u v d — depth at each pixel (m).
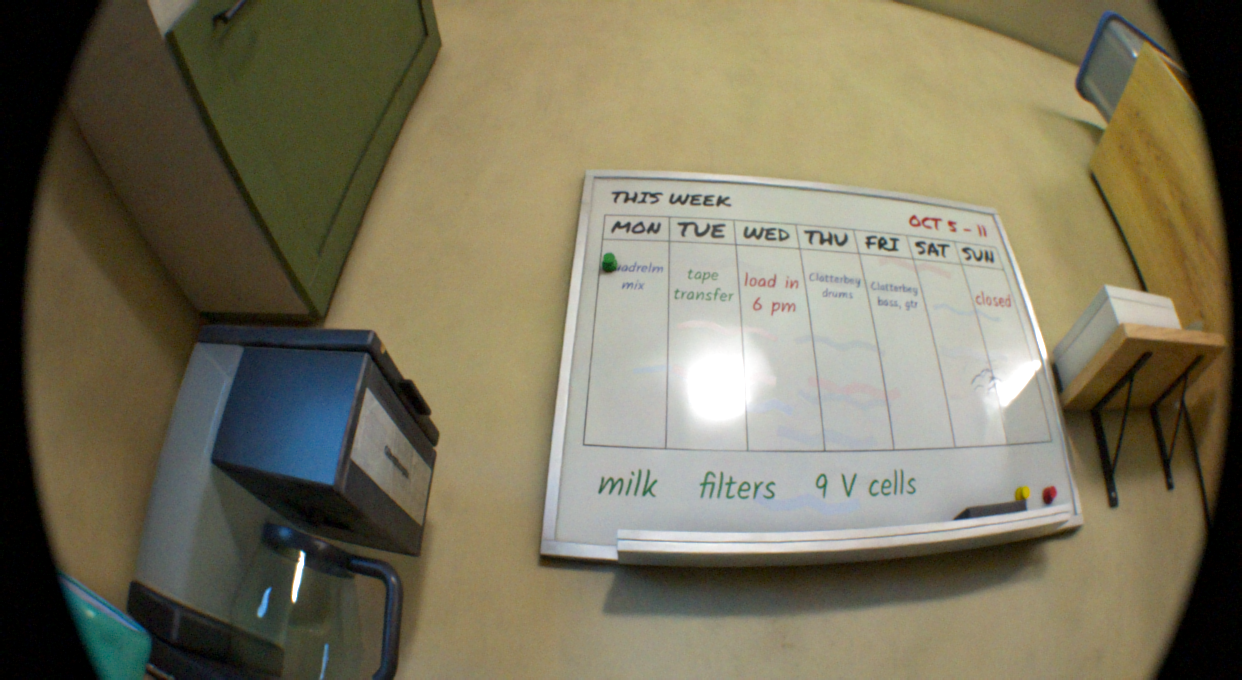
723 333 0.767
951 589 0.582
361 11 0.798
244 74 0.528
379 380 0.459
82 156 0.450
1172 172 0.662
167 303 0.698
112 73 0.384
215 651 0.356
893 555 0.581
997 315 0.772
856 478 0.656
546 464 0.693
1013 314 0.772
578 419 0.709
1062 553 0.580
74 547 0.431
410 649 0.572
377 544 0.514
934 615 0.569
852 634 0.570
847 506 0.639
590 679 0.561
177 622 0.313
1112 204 0.902
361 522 0.448
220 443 0.397
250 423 0.407
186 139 0.488
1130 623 0.497
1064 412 0.690
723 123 1.013
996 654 0.528
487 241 0.878
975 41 1.272
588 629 0.591
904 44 1.211
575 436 0.698
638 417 0.709
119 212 0.556
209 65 0.450
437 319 0.806
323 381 0.426
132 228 0.592
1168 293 0.711
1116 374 0.595
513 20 1.251
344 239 0.839
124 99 0.419
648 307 0.791
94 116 0.424
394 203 0.935
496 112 1.051
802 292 0.799
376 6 0.847
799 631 0.578
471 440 0.710
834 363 0.739
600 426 0.704
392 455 0.481
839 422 0.695
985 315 0.772
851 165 0.957
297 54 0.639
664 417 0.708
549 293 0.823
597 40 1.178
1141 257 0.804
